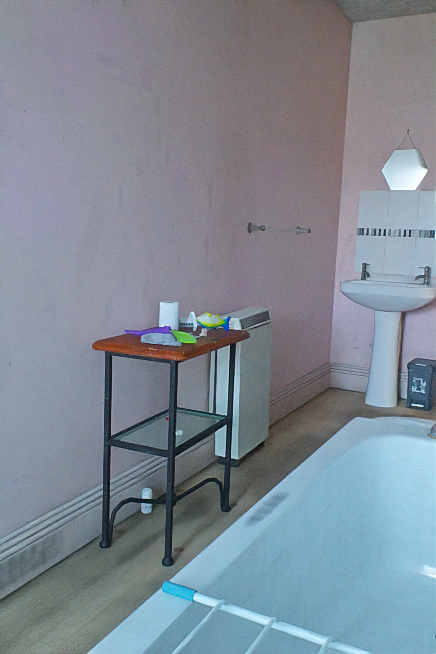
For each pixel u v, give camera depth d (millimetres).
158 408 2602
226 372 2934
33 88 1821
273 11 3202
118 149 2195
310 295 4153
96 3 2024
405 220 4320
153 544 2253
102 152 2120
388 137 4322
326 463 1538
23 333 1880
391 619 1614
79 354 2119
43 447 2009
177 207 2576
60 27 1893
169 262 2564
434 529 1743
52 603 1884
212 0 2659
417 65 4191
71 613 1839
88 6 1992
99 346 2095
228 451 2501
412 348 4399
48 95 1876
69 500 2152
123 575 2047
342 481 1618
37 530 2003
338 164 4396
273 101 3314
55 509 2088
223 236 2964
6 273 1798
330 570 1575
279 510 1269
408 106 4243
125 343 2092
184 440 2819
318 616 1501
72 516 2144
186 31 2506
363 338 4550
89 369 2174
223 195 2922
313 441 3447
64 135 1952
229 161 2941
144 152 2334
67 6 1911
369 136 4380
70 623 1793
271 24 3196
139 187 2328
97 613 1843
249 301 3301
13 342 1849
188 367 2792
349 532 1680
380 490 1769
